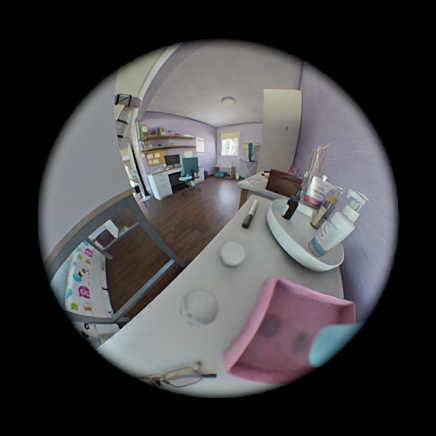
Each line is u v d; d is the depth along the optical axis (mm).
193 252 847
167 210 1498
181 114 1255
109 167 98
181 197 1951
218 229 1122
